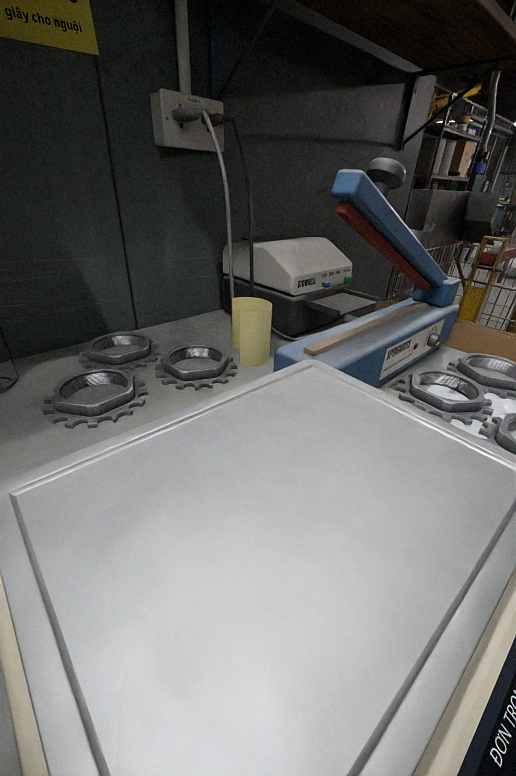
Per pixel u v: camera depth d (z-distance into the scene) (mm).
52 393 469
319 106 770
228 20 571
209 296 770
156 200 606
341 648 141
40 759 119
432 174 4733
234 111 640
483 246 1135
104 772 108
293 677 132
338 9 629
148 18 497
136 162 561
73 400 457
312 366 354
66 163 498
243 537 182
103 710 121
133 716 120
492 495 215
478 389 482
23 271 514
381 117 927
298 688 129
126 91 513
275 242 644
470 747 127
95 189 536
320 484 217
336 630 146
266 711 123
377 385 501
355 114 856
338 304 640
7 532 175
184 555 172
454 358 625
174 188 620
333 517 196
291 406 290
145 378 514
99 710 121
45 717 117
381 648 141
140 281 645
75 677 129
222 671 132
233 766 111
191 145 575
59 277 550
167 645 139
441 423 274
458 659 137
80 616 147
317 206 893
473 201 1905
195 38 548
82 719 118
